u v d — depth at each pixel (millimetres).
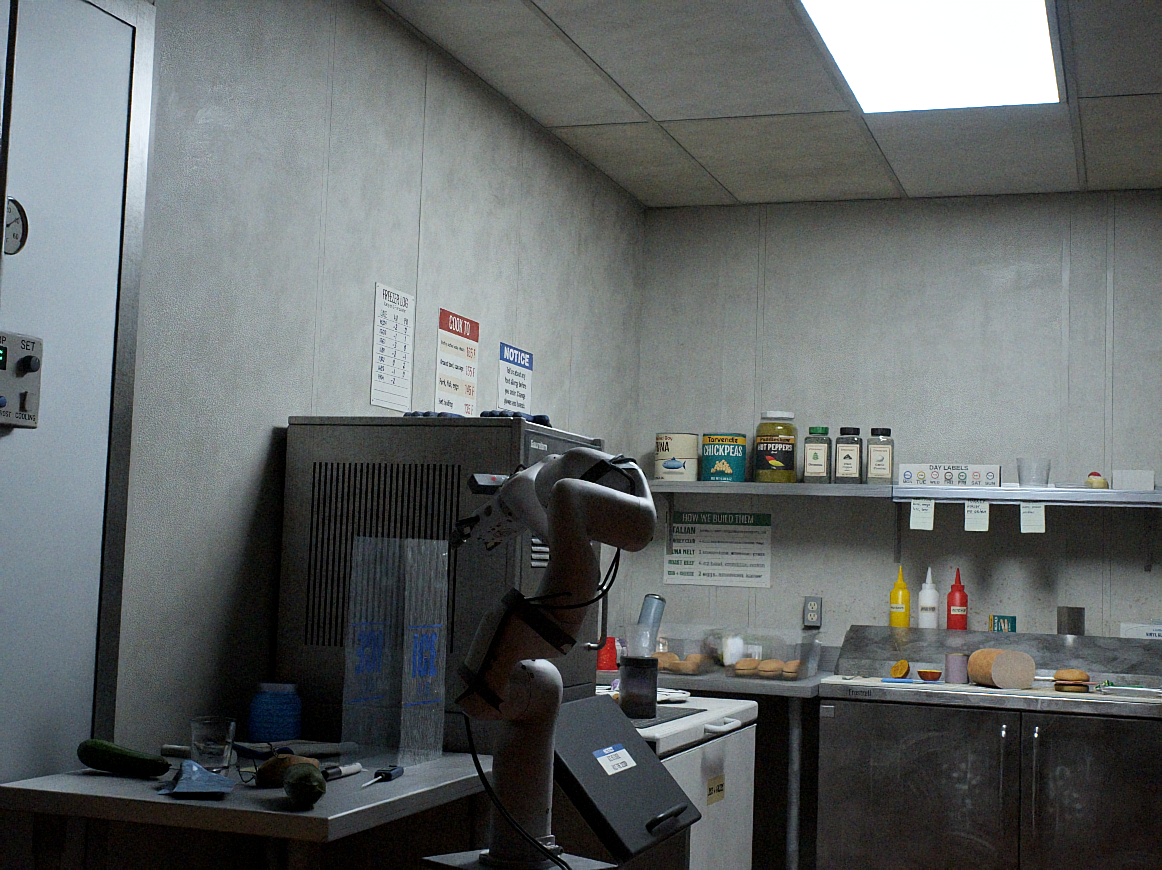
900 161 5244
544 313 5060
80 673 2836
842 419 5781
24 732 2694
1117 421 5477
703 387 5957
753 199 5868
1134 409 5463
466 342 4460
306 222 3596
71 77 2795
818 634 5744
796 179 5541
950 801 4865
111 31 2903
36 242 2711
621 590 5858
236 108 3310
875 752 4948
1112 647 5157
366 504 3396
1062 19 3843
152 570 3042
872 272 5790
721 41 4106
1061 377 5546
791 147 5120
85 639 2849
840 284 5824
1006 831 4802
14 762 2670
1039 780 4787
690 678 5101
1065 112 4622
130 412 2962
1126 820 4700
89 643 2860
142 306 2999
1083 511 5488
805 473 5561
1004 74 4238
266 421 3438
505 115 4729
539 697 2474
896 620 5482
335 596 3403
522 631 2389
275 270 3468
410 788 2703
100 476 2886
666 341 6018
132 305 2964
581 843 3184
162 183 3061
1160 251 5478
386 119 3976
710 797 4341
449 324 4347
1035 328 5590
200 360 3192
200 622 3202
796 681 5136
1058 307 5571
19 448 2674
